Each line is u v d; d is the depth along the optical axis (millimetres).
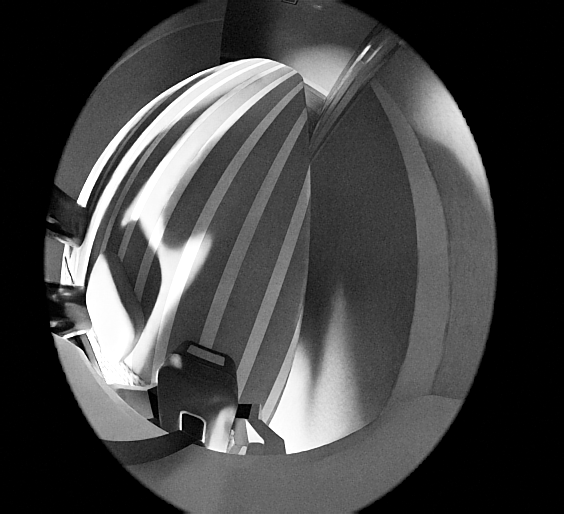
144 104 392
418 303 58
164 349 76
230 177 103
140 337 70
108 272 52
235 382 50
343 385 97
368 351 91
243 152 108
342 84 696
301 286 109
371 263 128
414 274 72
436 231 51
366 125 201
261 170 111
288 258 108
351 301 139
